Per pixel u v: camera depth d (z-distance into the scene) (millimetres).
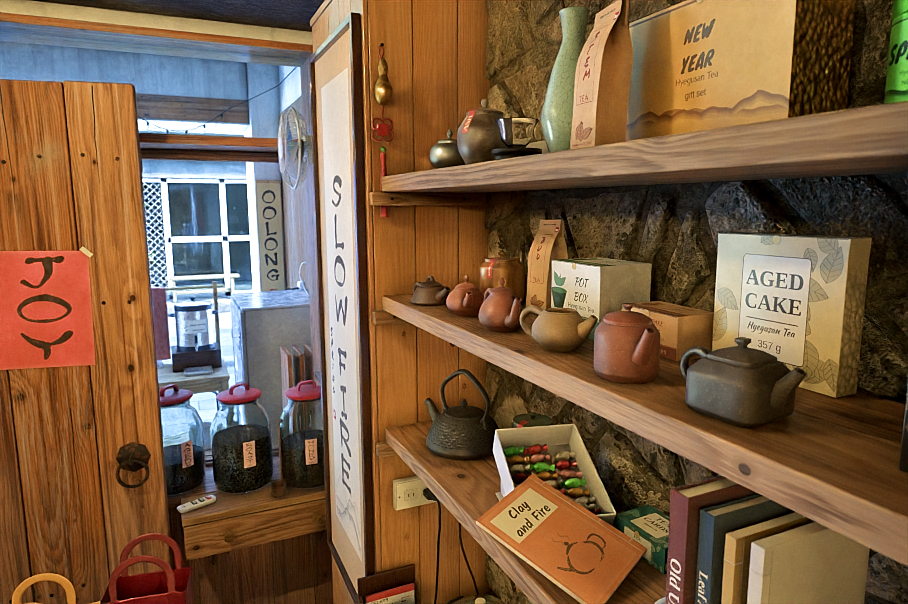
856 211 688
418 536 1542
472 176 949
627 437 1088
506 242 1442
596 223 1108
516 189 1195
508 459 1077
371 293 1406
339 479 1777
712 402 582
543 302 1132
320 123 1701
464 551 1498
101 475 1918
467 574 1620
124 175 1820
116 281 1853
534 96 1276
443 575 1589
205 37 2011
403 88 1373
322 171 1718
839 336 642
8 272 1768
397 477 1496
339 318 1647
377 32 1333
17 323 1793
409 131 1392
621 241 1049
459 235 1480
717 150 522
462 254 1490
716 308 787
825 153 436
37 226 1775
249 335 2893
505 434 1096
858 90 690
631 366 698
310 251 2443
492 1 1403
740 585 582
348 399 1615
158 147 2122
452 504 1109
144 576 1380
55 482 1884
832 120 430
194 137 2023
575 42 859
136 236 1852
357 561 1641
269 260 4152
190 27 1989
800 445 524
